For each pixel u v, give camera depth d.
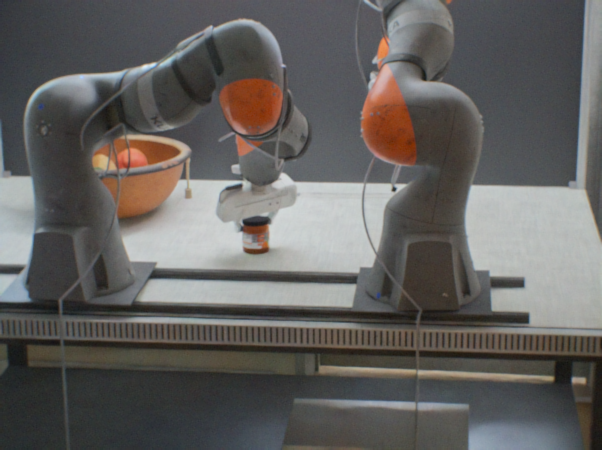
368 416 3.519
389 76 2.964
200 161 4.031
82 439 3.730
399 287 2.942
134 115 2.931
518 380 4.681
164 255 3.408
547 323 2.968
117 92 2.952
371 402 3.598
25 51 3.986
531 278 3.236
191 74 2.889
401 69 2.966
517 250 3.430
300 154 3.245
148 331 3.003
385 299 3.005
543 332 2.928
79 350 4.597
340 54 3.906
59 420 3.842
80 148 2.973
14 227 3.630
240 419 3.842
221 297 3.128
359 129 3.962
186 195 3.869
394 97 2.927
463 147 2.928
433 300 2.954
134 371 4.159
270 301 3.102
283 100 2.906
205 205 3.810
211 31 2.893
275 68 2.850
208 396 3.987
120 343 3.060
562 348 2.931
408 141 2.909
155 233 3.575
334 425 3.471
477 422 3.817
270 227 3.618
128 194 3.560
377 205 3.801
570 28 3.829
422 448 3.349
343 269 3.303
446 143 2.915
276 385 4.057
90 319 3.012
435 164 2.951
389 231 3.006
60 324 2.977
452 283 2.943
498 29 3.847
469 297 3.012
